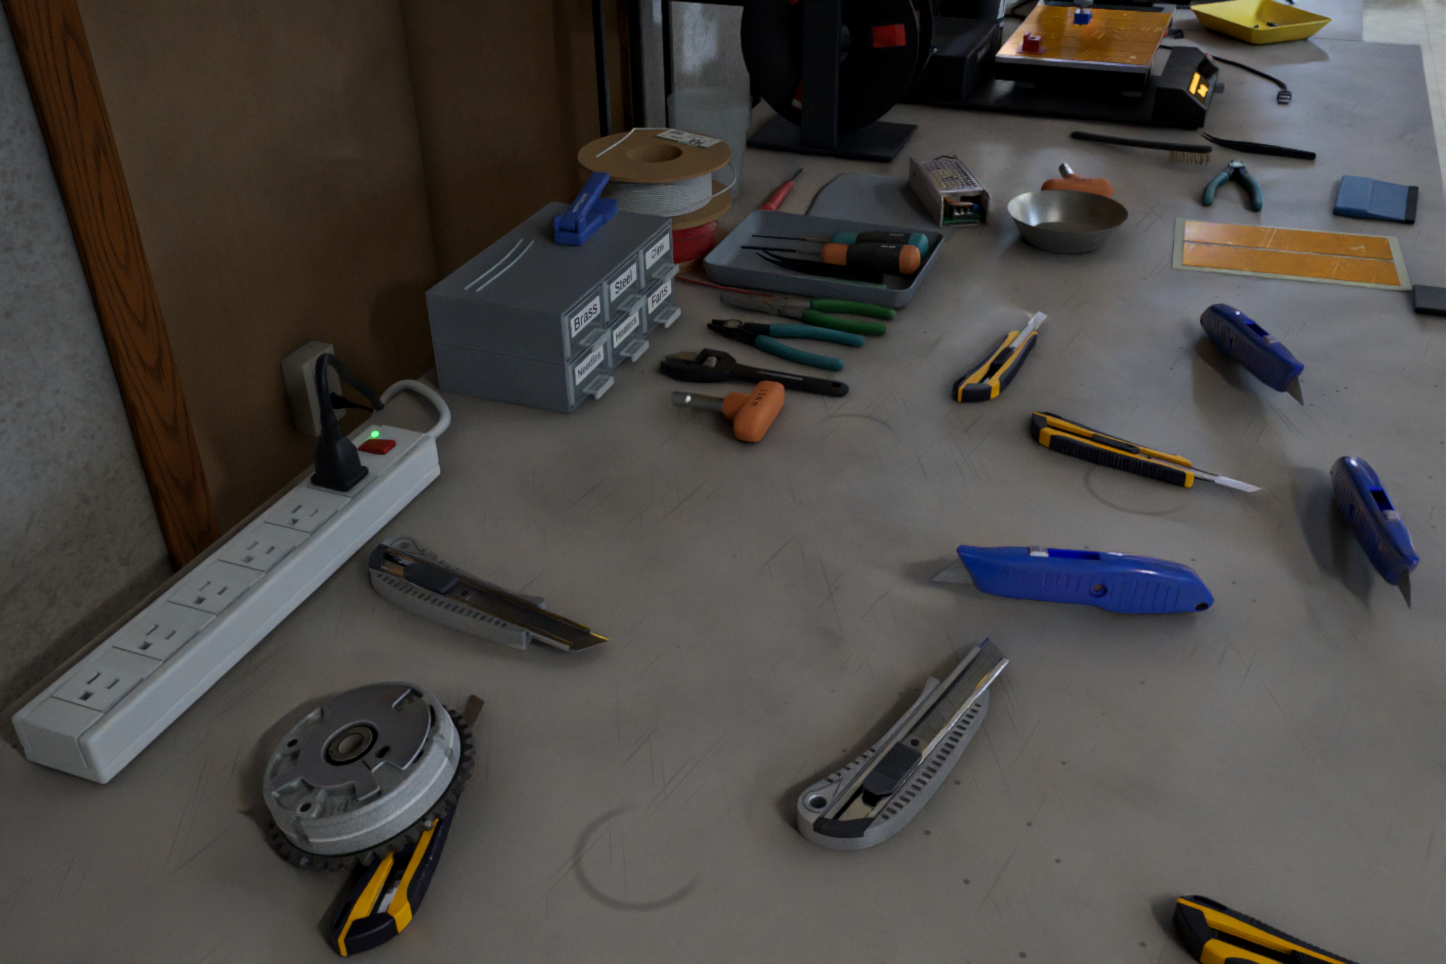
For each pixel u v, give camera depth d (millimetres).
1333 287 1146
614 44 1827
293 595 778
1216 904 579
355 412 2005
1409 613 765
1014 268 1194
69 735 650
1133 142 1445
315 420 1856
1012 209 1253
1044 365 1033
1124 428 949
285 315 1812
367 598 794
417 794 607
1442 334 1065
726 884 606
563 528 853
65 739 653
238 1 1623
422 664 741
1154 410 970
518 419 975
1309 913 588
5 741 695
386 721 635
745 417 930
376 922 577
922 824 635
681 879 609
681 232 1195
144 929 591
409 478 870
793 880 607
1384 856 615
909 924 585
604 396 1003
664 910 594
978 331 1086
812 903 596
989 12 1758
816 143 1458
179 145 1576
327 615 780
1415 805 641
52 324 1019
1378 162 1410
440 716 632
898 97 1422
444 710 645
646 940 581
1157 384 1004
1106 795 649
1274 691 711
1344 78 1674
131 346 1081
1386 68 1707
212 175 1635
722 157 1192
